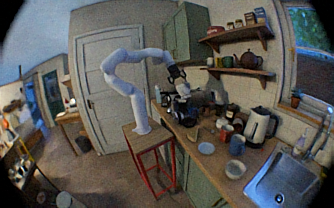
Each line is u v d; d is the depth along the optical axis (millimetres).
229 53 754
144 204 789
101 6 860
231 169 349
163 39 1364
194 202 658
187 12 720
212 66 856
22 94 872
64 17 696
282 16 213
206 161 440
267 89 493
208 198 440
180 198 855
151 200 844
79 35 892
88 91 1203
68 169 1027
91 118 1317
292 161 220
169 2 1173
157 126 835
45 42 911
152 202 818
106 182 1017
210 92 1122
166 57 689
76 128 2423
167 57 688
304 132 215
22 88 860
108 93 1326
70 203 361
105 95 1316
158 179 1139
